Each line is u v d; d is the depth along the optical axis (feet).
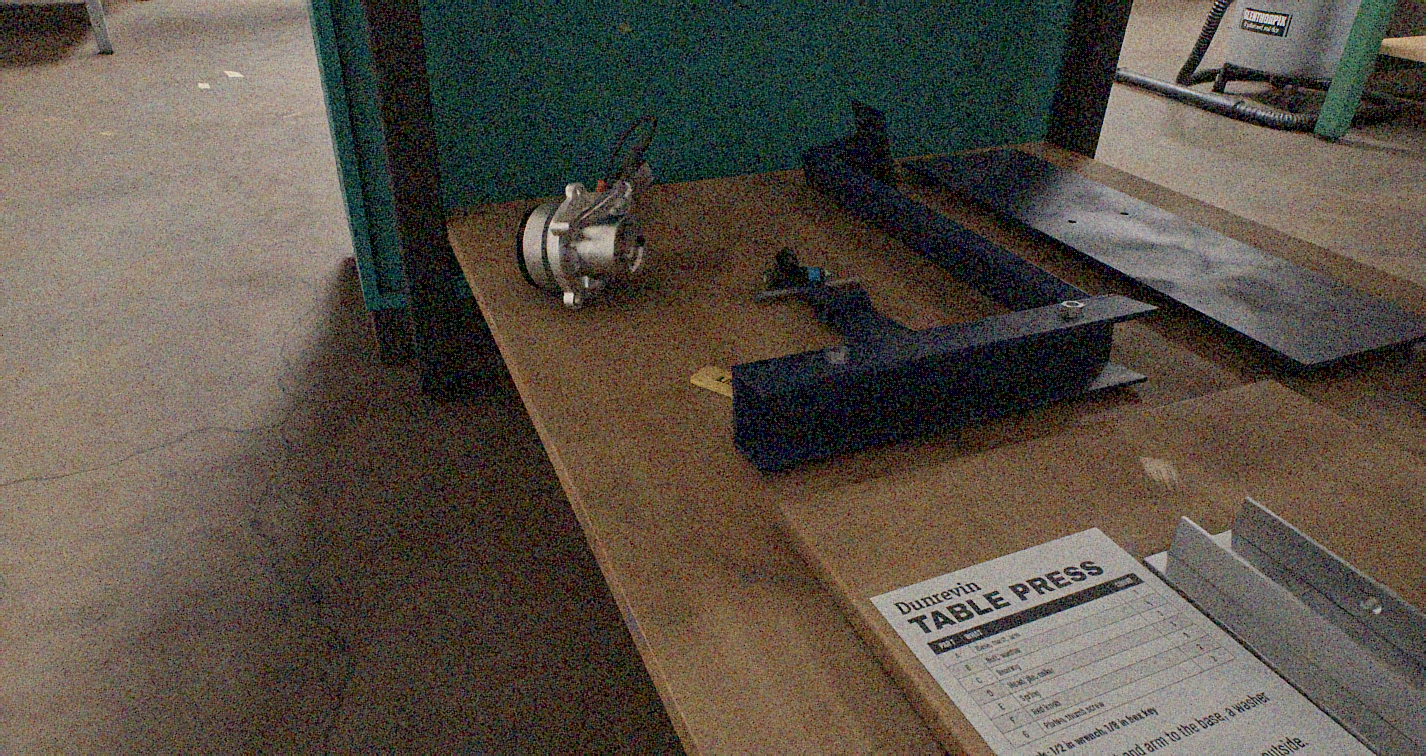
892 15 3.568
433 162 2.778
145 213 4.725
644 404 1.972
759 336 2.259
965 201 3.167
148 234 4.477
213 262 4.198
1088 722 1.204
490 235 2.806
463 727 2.017
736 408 1.794
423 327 3.021
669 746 1.985
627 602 1.456
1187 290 2.406
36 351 3.443
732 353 2.180
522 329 2.266
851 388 1.886
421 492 2.744
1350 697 1.238
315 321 3.704
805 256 2.710
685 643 1.381
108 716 2.023
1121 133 6.475
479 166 3.224
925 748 1.227
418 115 2.696
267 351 3.480
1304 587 1.424
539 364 2.115
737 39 3.369
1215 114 7.009
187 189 5.059
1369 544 1.532
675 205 3.074
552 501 2.719
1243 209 5.114
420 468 2.849
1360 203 5.242
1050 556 1.488
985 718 1.206
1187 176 5.627
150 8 10.328
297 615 2.298
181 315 3.727
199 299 3.859
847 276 2.588
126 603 2.322
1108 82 3.653
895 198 2.776
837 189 3.061
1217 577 1.414
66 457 2.861
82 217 4.657
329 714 2.040
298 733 1.995
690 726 1.251
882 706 1.286
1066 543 1.517
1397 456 1.762
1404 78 7.572
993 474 1.686
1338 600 1.388
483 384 3.299
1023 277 2.292
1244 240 2.893
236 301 3.850
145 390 3.217
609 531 1.604
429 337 3.046
